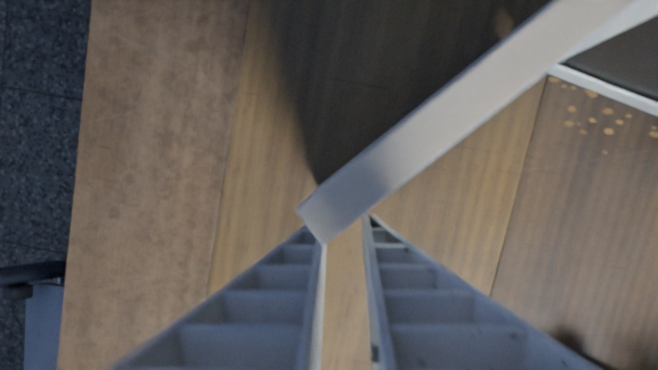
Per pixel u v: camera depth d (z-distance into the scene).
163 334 0.095
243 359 0.099
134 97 0.307
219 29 0.296
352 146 0.300
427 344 0.094
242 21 0.294
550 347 0.085
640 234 0.293
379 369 0.093
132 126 0.310
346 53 0.292
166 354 0.096
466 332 0.092
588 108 0.284
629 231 0.293
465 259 0.305
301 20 0.291
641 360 0.305
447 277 0.117
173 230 0.319
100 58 0.305
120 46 0.303
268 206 0.311
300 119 0.300
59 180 1.341
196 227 0.317
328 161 0.303
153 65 0.303
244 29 0.295
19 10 1.276
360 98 0.295
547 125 0.288
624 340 0.304
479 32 0.283
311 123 0.300
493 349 0.093
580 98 0.284
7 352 1.441
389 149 0.129
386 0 0.285
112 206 0.320
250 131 0.304
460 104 0.125
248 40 0.295
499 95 0.124
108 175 0.317
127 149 0.313
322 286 0.139
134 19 0.299
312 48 0.293
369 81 0.293
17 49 1.293
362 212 0.132
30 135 1.328
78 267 0.329
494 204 0.298
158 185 0.315
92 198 0.320
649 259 0.295
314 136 0.301
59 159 1.331
